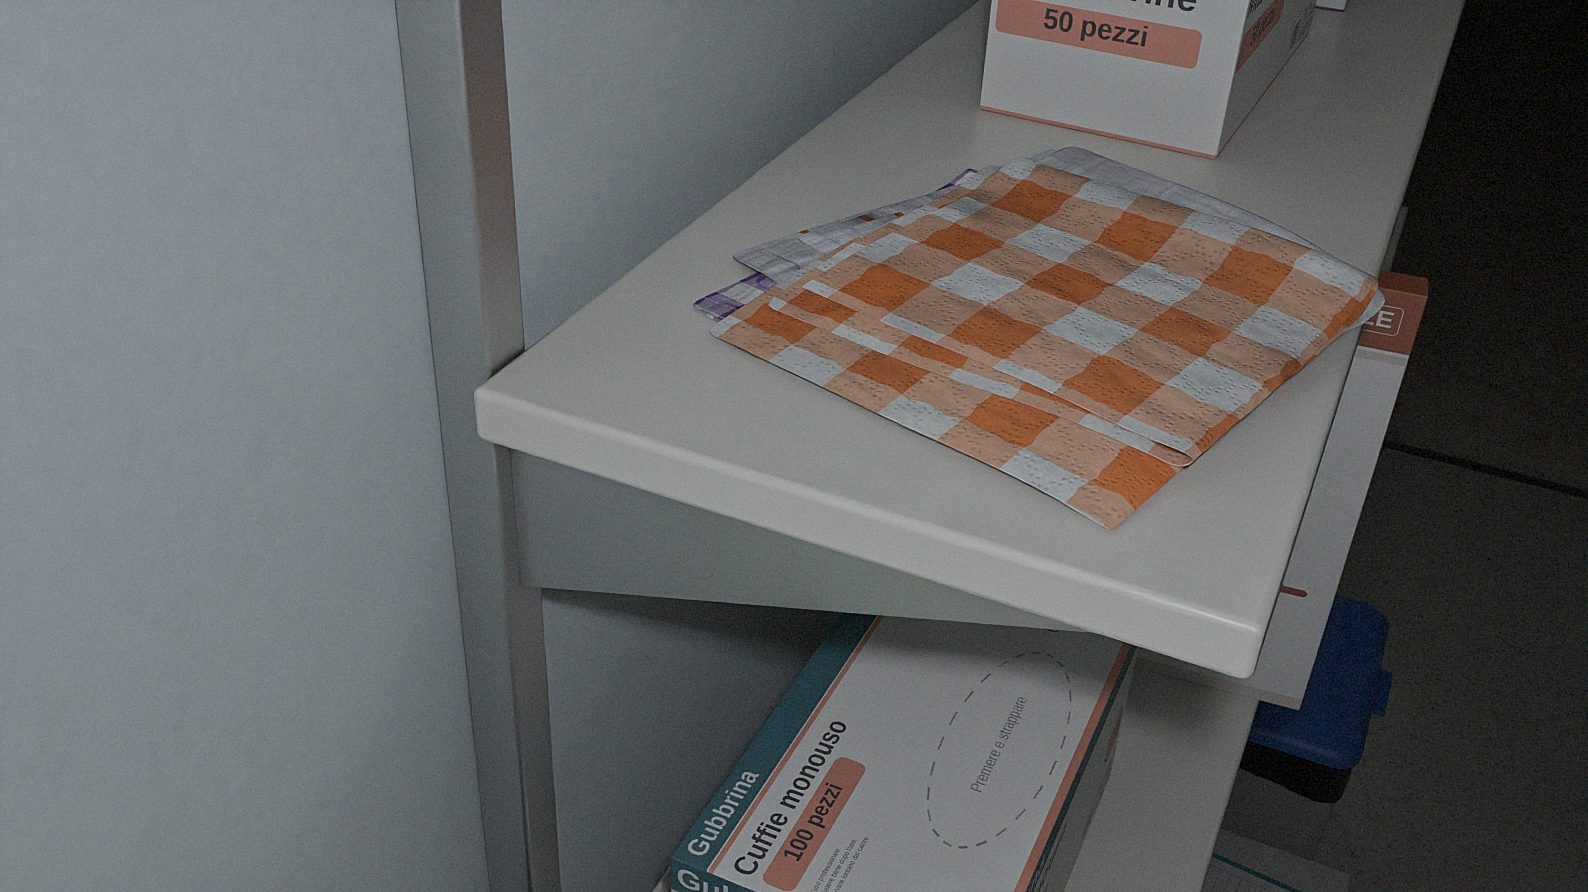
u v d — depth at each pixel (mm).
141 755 378
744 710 805
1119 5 586
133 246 331
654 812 722
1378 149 616
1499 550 3105
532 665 514
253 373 378
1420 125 642
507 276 433
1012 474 398
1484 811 2487
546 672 526
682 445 410
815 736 614
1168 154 602
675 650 690
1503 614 2928
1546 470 3368
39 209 306
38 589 332
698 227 527
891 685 641
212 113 341
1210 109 589
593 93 491
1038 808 586
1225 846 1806
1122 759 764
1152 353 438
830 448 412
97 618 351
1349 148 616
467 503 470
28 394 316
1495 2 6467
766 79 612
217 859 418
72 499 334
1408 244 4349
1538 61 5814
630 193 533
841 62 682
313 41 365
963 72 674
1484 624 2899
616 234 531
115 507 347
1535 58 5843
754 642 789
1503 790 2529
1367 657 1969
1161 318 456
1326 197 572
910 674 648
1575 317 4005
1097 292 469
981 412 419
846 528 395
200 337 357
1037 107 622
